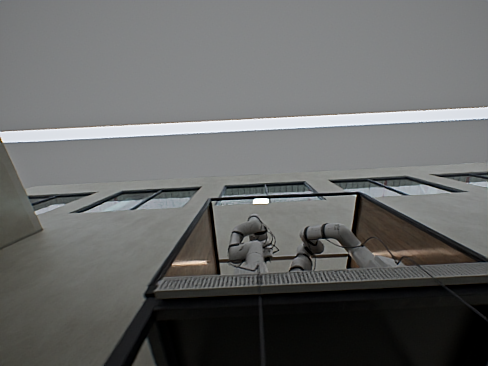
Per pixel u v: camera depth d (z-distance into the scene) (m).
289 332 0.522
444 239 0.650
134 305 1.286
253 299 0.449
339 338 0.534
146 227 2.426
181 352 0.538
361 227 1.186
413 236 0.797
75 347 1.040
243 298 0.453
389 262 0.564
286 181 4.373
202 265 0.982
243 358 0.552
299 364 0.566
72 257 1.865
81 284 1.502
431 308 0.506
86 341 1.068
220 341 0.527
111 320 1.186
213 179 4.958
